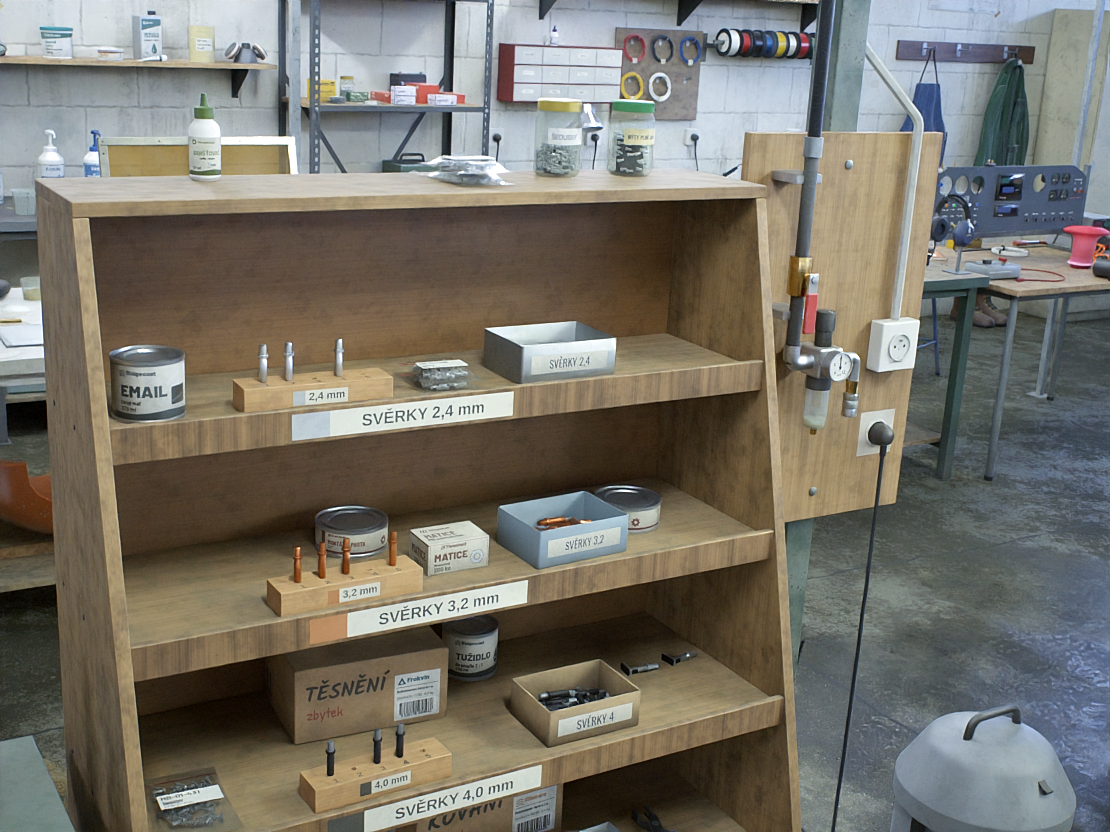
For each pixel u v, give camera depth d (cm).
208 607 171.1
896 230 230.7
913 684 390.1
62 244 157.2
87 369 152.9
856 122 222.6
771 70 766.5
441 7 658.3
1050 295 557.1
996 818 260.6
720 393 198.4
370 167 662.0
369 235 190.7
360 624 171.1
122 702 156.1
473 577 184.2
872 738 359.5
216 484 189.2
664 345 212.9
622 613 232.5
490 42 629.6
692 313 214.7
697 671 214.4
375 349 195.9
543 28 688.6
